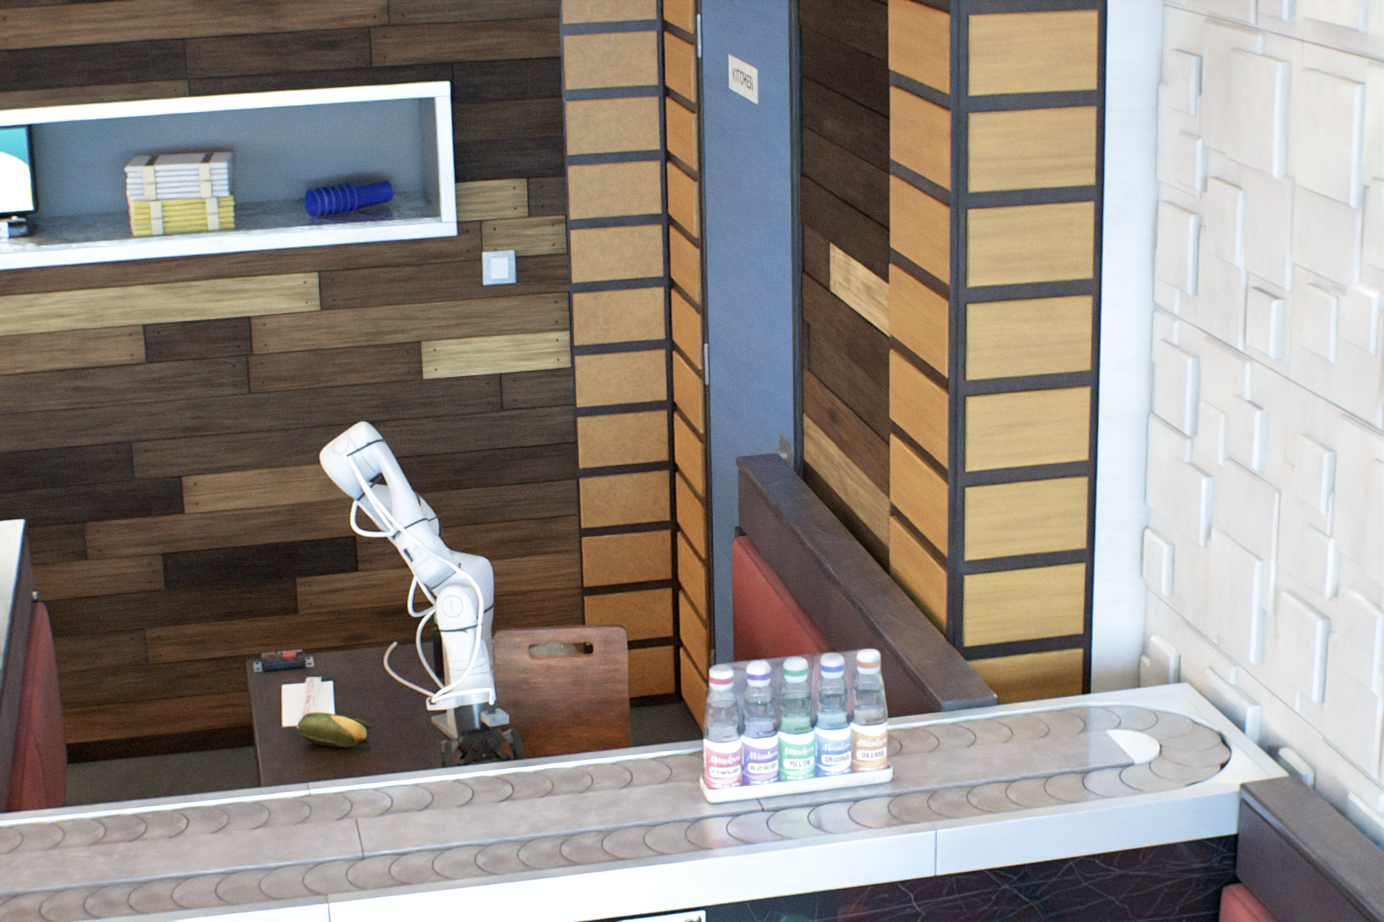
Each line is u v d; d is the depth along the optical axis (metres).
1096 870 3.402
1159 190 3.884
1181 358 3.808
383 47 5.811
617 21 5.901
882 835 3.291
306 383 6.000
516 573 6.266
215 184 5.830
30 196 5.893
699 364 5.858
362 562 6.164
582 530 6.264
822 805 3.398
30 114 5.634
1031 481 3.989
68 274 5.787
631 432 6.208
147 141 6.125
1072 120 3.822
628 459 6.227
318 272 5.936
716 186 5.562
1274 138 3.408
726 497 5.742
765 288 5.176
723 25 5.352
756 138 5.139
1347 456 3.295
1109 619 4.091
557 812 3.386
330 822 3.366
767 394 5.241
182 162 5.833
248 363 5.953
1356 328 3.220
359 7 5.770
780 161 4.952
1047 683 4.100
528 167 5.974
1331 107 3.225
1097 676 4.117
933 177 3.908
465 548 6.217
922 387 4.061
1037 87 3.794
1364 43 3.139
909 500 4.196
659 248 6.088
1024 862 3.348
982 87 3.773
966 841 3.316
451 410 6.107
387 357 6.029
